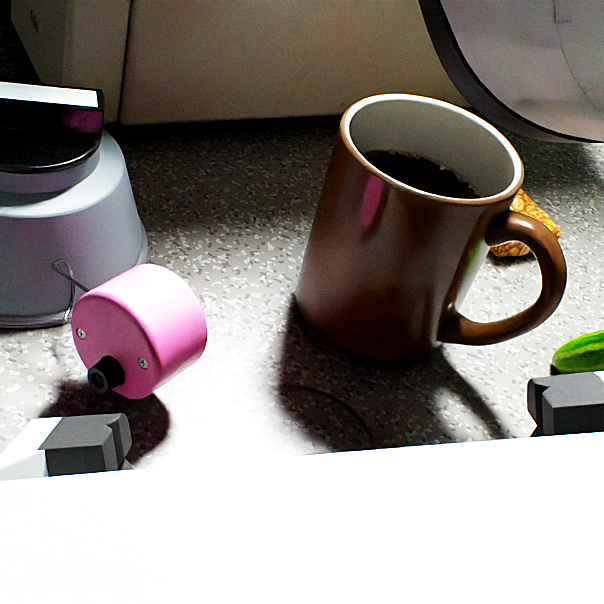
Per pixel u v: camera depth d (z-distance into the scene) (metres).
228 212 0.490
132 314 0.340
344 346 0.424
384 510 0.083
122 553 0.080
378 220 0.378
